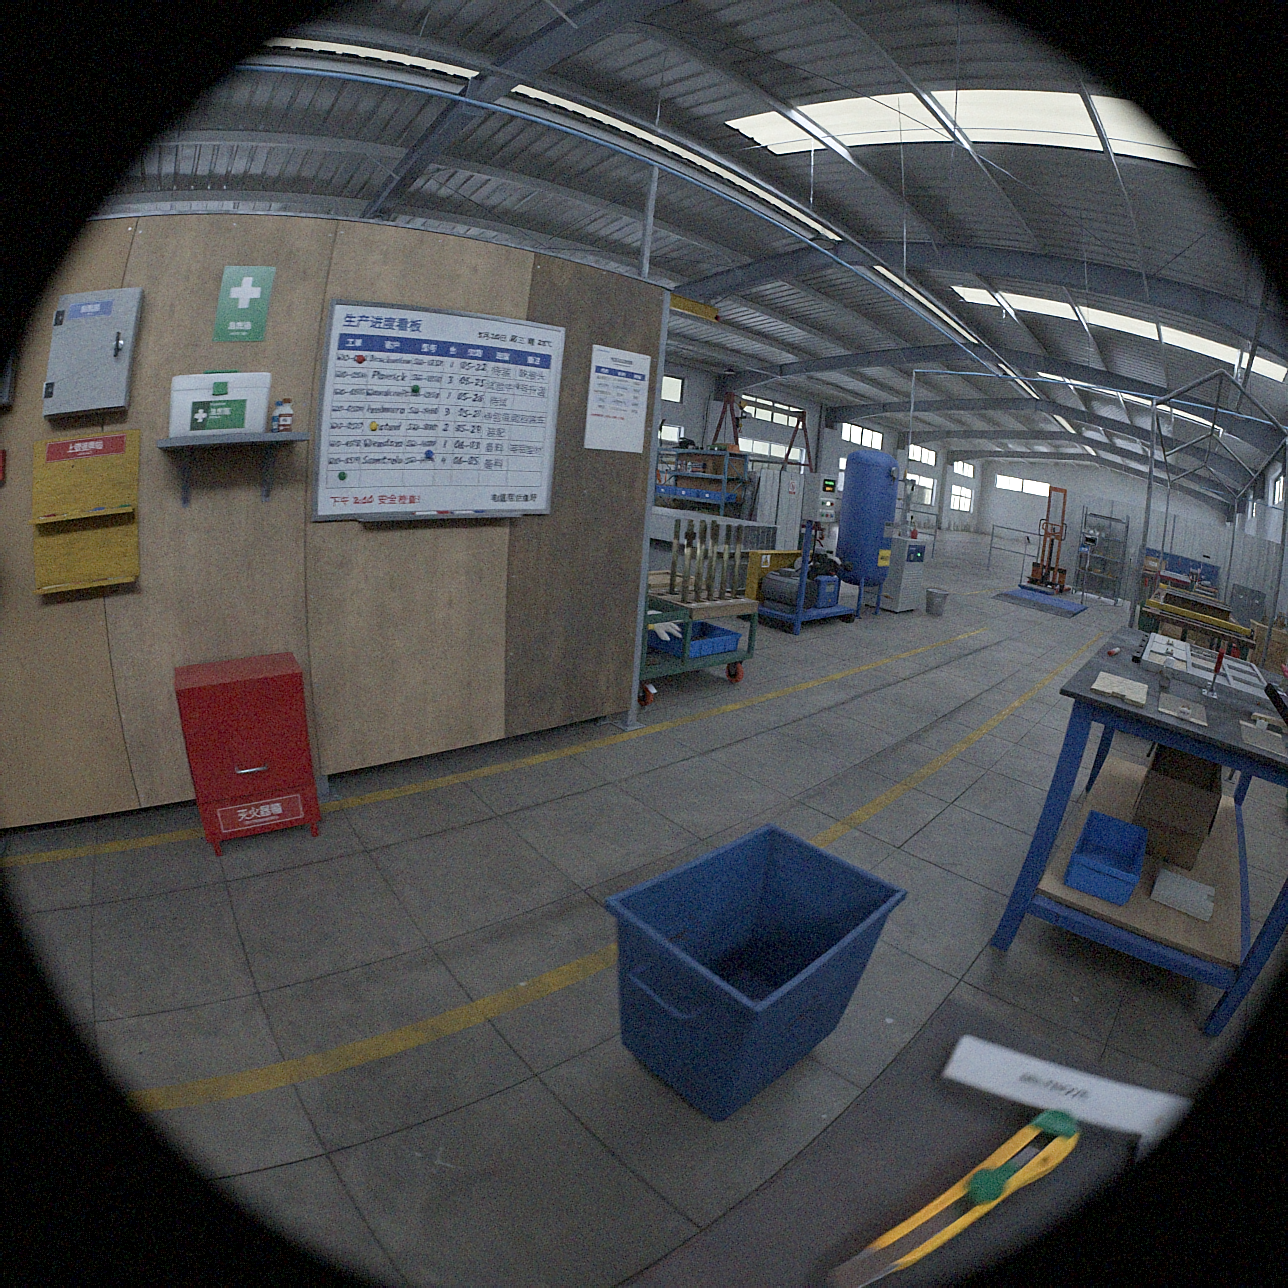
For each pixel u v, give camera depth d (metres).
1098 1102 0.236
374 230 1.622
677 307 9.805
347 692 2.010
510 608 2.395
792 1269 0.178
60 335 0.947
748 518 10.280
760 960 1.376
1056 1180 0.197
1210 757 1.043
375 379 1.794
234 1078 0.837
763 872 1.360
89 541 1.258
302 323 1.576
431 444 1.997
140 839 1.490
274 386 1.580
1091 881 1.387
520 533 2.345
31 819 1.183
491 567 2.297
